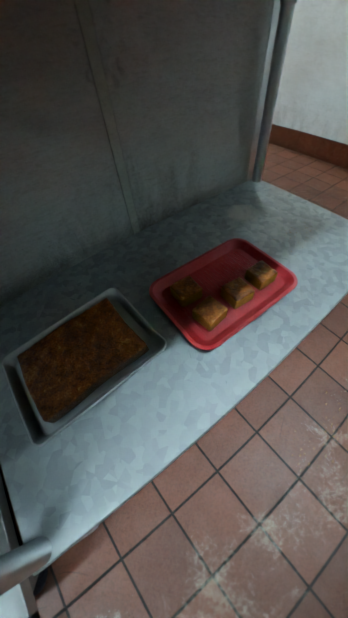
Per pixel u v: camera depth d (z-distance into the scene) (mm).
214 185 907
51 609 408
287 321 534
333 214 786
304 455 561
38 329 561
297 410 629
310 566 431
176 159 721
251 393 668
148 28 445
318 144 1583
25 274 646
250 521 488
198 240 728
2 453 395
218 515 500
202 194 899
